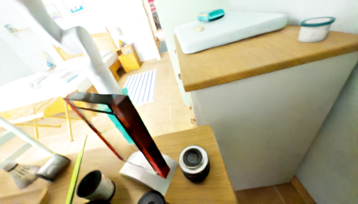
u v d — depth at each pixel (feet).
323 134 1.785
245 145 1.895
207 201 0.807
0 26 9.859
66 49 1.627
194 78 1.282
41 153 5.499
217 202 0.791
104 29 10.299
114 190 0.993
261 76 1.262
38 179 1.276
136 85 8.538
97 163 1.250
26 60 11.355
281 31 1.697
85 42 1.624
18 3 1.173
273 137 1.819
